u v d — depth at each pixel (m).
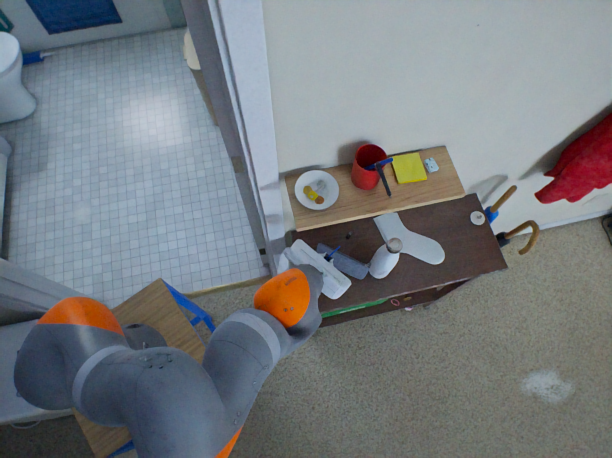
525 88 0.858
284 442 1.775
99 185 2.247
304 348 1.934
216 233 2.152
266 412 1.821
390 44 0.648
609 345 1.966
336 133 0.856
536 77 0.828
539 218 1.980
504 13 0.638
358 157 0.939
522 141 1.104
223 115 0.925
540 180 1.447
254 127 0.751
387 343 1.951
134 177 2.271
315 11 0.556
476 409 1.843
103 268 2.063
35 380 0.744
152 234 2.141
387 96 0.776
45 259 2.074
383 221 1.341
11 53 2.057
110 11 2.491
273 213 1.140
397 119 0.860
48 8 2.371
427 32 0.641
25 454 1.727
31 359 0.750
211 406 0.557
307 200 0.942
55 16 2.426
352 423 1.811
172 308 1.233
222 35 0.558
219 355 0.681
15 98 2.274
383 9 0.579
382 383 1.880
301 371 1.893
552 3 0.639
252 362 0.682
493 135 1.031
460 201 1.385
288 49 0.609
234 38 0.552
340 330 1.970
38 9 2.361
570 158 1.187
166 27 2.711
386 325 1.984
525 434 1.805
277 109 0.737
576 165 1.147
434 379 1.891
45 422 1.779
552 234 2.193
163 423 0.511
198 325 1.964
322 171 0.955
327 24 0.582
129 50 2.639
